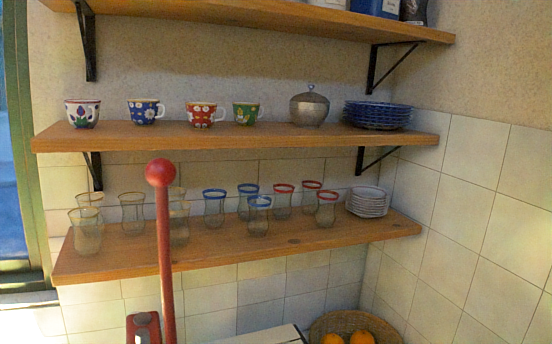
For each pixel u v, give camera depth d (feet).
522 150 1.988
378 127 2.523
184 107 2.453
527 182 1.965
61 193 2.279
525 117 1.983
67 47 2.057
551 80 1.811
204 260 2.079
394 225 2.756
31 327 2.398
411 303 2.943
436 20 2.586
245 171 2.779
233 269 2.959
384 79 3.063
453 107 2.502
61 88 2.108
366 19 2.056
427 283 2.766
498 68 2.132
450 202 2.534
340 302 3.596
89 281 1.834
